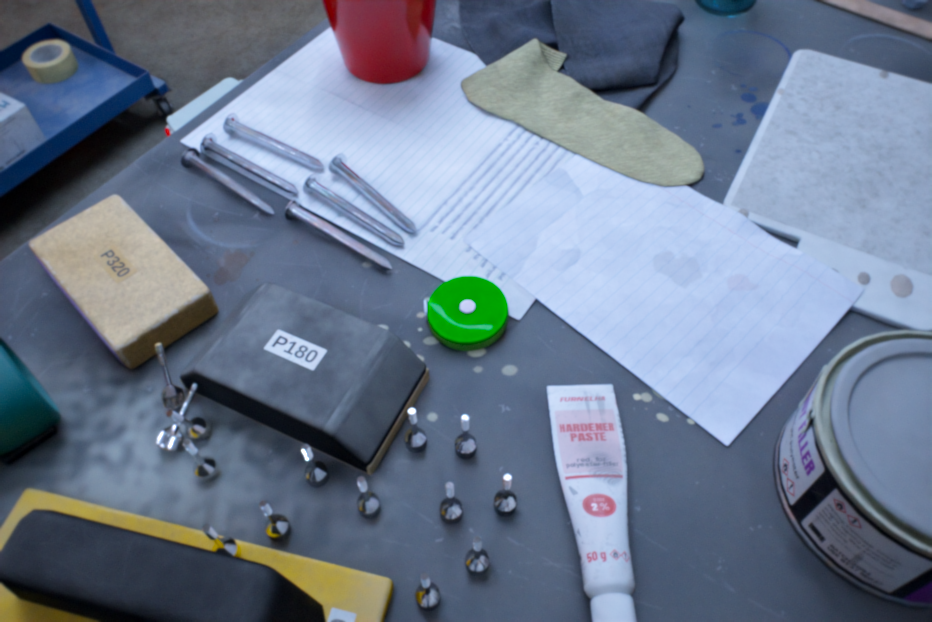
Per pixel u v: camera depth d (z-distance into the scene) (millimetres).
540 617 352
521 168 530
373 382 393
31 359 439
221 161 537
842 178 516
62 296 467
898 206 500
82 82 1847
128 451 404
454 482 392
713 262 479
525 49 577
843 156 530
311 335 406
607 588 338
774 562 366
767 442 404
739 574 363
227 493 389
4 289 471
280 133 554
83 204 514
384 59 562
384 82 584
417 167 532
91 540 313
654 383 425
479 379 429
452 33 630
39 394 377
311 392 385
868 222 492
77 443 407
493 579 362
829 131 545
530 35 593
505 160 535
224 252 488
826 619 350
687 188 517
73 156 1858
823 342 442
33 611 344
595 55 586
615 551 347
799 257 474
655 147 538
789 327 447
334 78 593
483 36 622
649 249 485
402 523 379
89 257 453
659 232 493
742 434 407
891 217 494
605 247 485
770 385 423
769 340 441
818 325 448
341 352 399
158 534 365
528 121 554
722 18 640
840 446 334
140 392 426
